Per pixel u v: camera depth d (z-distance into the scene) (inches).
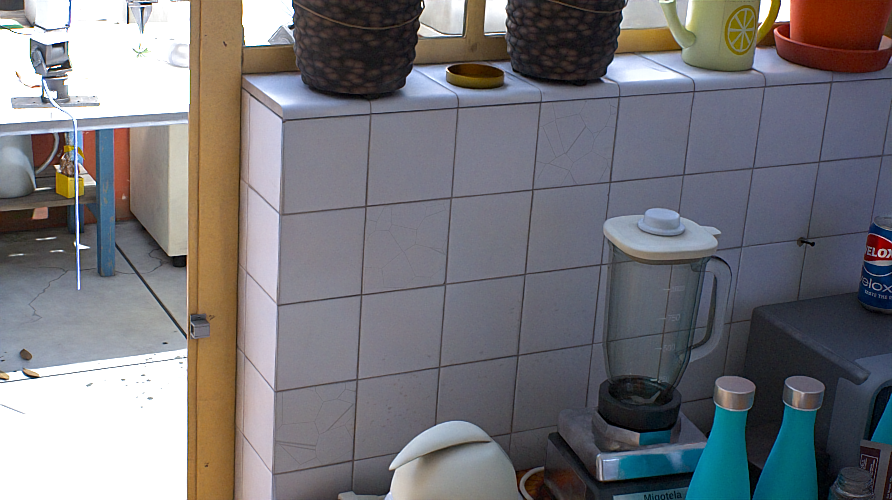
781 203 81.02
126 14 193.37
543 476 77.88
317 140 67.62
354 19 66.09
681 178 77.44
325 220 69.19
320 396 72.35
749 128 78.27
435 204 71.51
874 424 73.51
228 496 78.39
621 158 75.34
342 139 68.15
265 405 72.63
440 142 70.46
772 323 78.65
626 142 75.14
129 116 142.34
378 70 67.39
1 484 137.82
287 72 71.74
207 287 73.74
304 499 74.00
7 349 163.92
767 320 78.99
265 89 68.72
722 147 77.93
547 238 75.03
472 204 72.41
